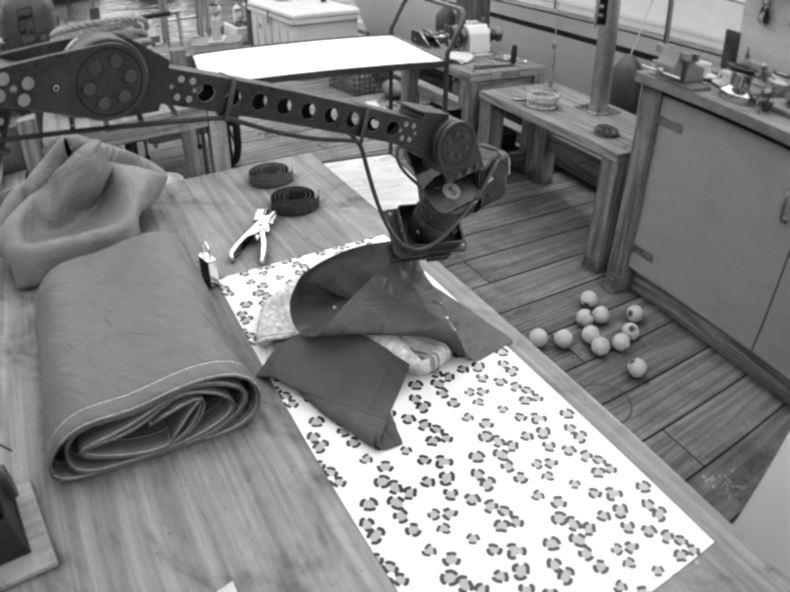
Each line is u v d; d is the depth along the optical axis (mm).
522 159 3371
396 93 4523
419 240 817
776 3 1951
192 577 589
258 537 636
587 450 739
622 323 2253
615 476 703
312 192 1311
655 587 571
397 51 2378
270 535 639
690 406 1872
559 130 2480
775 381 1884
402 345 836
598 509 663
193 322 798
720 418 1819
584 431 767
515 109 2694
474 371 867
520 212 3010
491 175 750
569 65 4449
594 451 738
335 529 648
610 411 1867
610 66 2554
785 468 1072
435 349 857
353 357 835
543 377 856
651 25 4036
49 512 641
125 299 852
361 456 736
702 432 1773
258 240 1172
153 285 871
